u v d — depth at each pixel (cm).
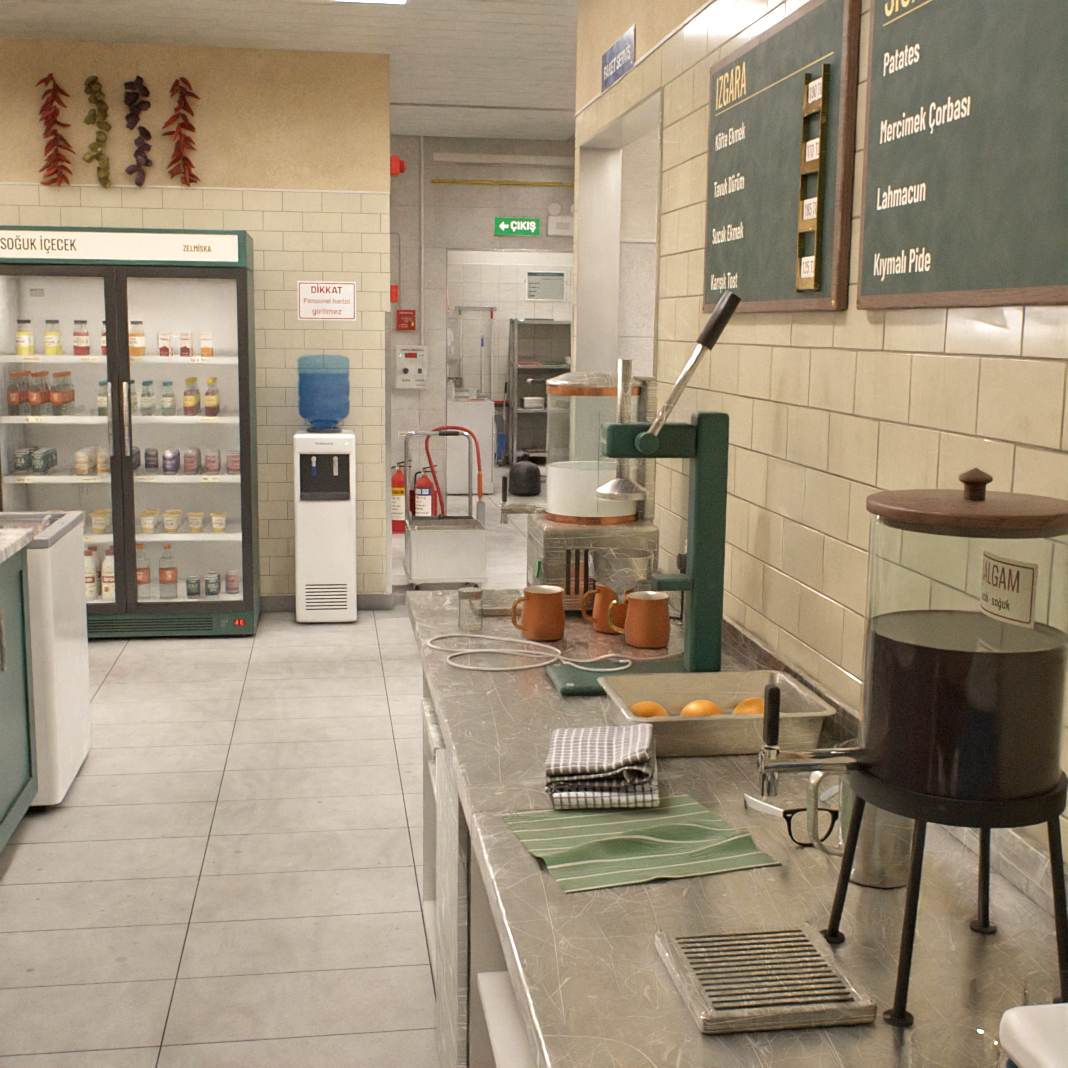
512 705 225.9
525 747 203.4
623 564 232.5
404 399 1010.6
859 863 153.8
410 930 343.6
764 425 249.4
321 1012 302.0
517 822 172.1
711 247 274.6
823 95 209.5
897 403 191.0
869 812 152.0
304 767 469.1
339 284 699.9
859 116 203.2
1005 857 156.3
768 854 163.0
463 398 1280.1
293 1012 301.8
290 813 424.8
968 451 169.9
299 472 679.0
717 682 222.9
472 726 213.7
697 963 131.3
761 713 214.9
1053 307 149.6
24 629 396.1
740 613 265.4
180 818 419.2
